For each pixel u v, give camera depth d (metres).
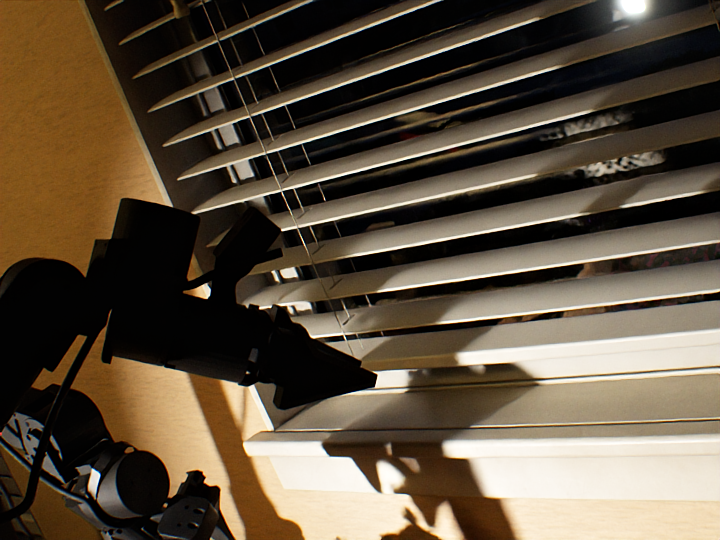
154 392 1.585
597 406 1.129
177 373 1.526
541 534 1.206
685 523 1.075
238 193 1.344
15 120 1.536
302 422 1.422
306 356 0.863
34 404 1.136
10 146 1.571
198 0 1.253
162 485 1.103
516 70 1.028
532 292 1.144
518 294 1.156
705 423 1.002
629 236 1.038
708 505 1.049
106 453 1.089
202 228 1.406
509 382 1.272
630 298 1.034
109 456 1.086
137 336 0.833
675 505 1.074
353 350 1.339
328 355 0.860
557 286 1.130
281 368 0.807
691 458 1.022
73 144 1.466
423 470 1.262
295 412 1.463
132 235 0.838
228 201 1.340
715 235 0.958
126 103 1.362
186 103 1.417
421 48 1.092
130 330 0.830
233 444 1.510
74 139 1.460
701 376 1.098
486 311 1.159
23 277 0.789
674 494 1.051
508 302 1.150
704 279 0.993
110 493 1.072
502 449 1.141
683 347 1.085
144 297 0.833
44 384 1.798
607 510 1.132
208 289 1.406
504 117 1.079
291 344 0.831
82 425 1.118
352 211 1.216
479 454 1.165
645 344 1.042
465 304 1.198
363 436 1.297
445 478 1.245
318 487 1.402
